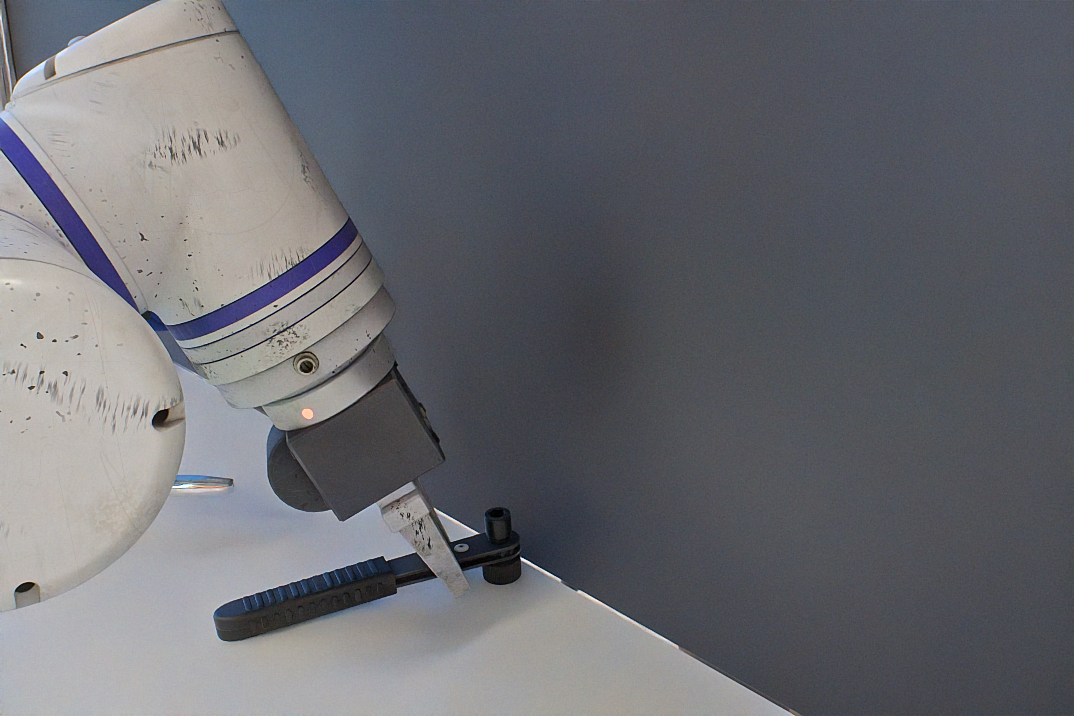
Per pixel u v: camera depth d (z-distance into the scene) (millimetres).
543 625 525
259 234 432
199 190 419
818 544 429
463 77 544
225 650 502
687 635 500
